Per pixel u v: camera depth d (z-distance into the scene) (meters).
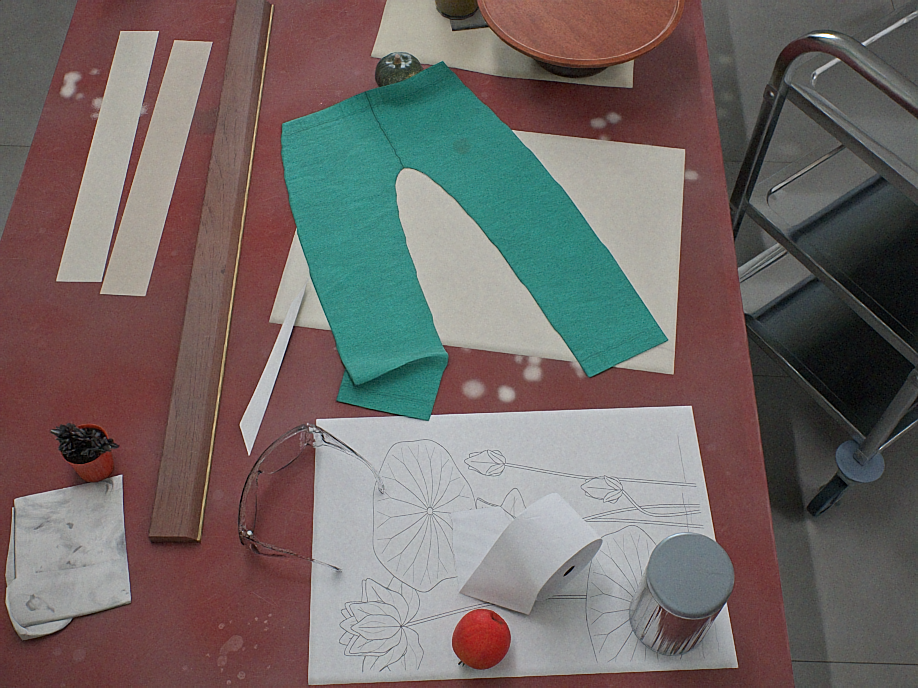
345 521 1.247
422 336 1.380
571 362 1.361
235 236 1.457
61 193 1.512
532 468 1.282
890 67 1.479
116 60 1.652
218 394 1.331
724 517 1.248
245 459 1.290
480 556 1.222
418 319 1.394
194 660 1.162
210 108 1.598
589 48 1.499
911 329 1.773
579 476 1.277
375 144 1.556
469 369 1.356
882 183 1.940
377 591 1.202
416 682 1.149
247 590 1.203
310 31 1.686
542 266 1.439
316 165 1.535
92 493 1.264
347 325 1.388
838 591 2.026
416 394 1.334
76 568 1.208
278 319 1.397
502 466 1.284
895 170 1.576
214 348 1.355
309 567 1.217
